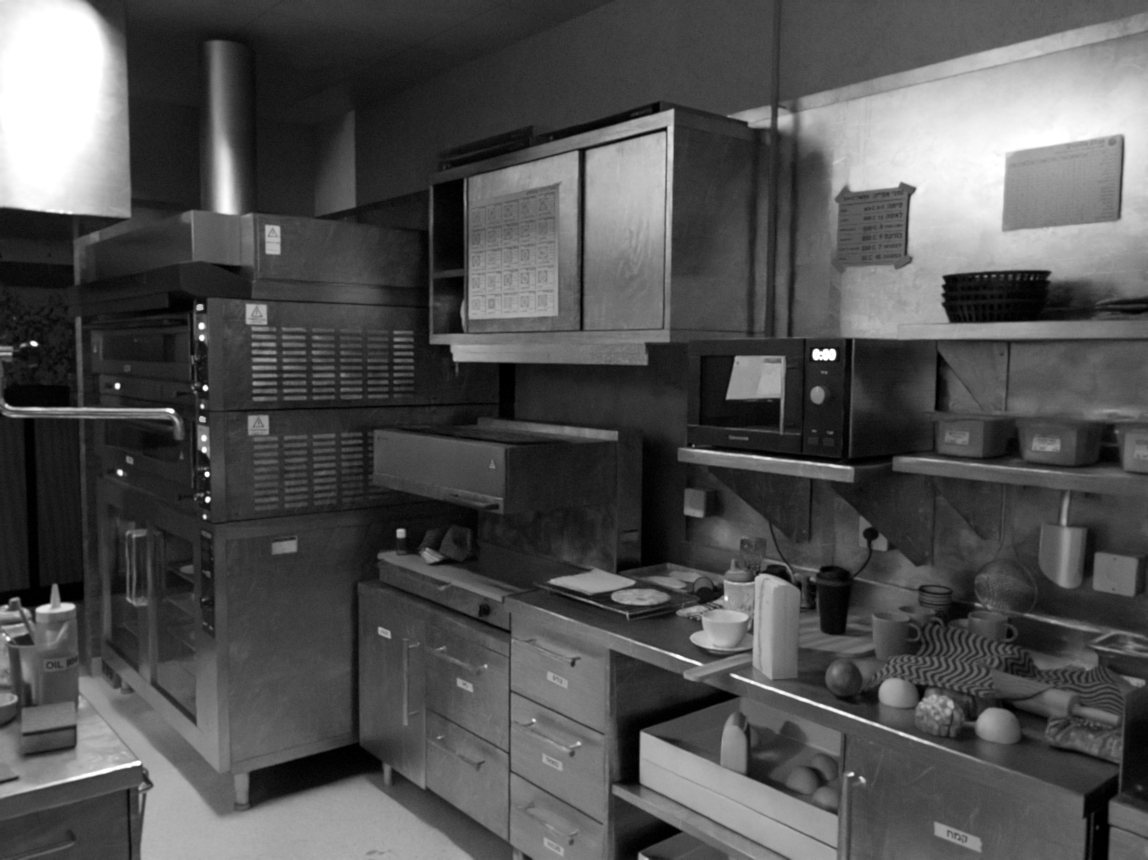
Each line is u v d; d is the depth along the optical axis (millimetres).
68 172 3278
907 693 1892
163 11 3467
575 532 3253
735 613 2303
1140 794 1525
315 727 3461
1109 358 2137
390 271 3523
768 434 2361
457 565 3256
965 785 1695
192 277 3085
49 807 1525
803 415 2285
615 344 2750
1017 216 2274
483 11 3438
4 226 3655
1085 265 2167
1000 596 2256
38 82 3203
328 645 3471
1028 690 1844
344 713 3530
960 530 2427
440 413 3698
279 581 3338
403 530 3397
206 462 3209
